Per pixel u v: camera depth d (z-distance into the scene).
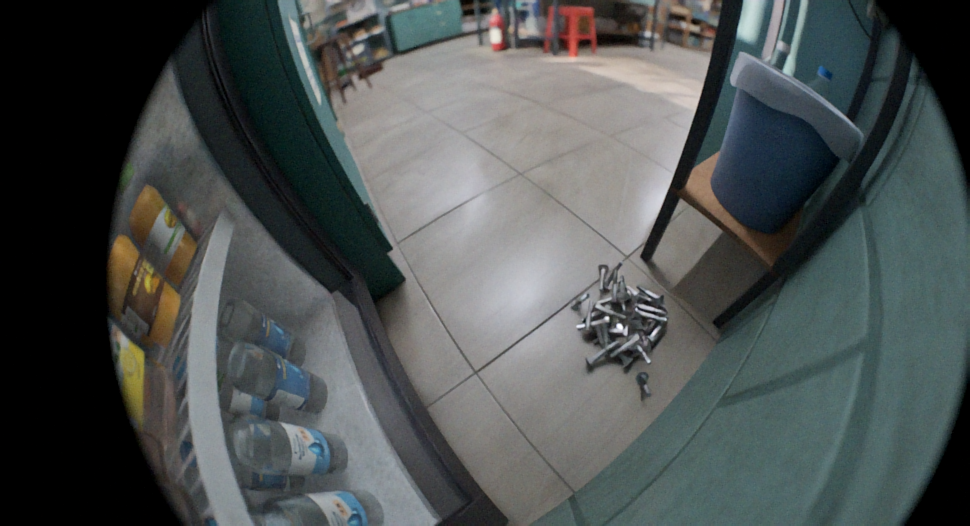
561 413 0.425
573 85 1.214
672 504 0.139
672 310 0.520
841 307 0.121
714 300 0.528
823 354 0.115
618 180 0.738
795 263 0.307
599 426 0.410
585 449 0.390
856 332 0.087
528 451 0.391
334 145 0.312
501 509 0.335
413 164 0.823
